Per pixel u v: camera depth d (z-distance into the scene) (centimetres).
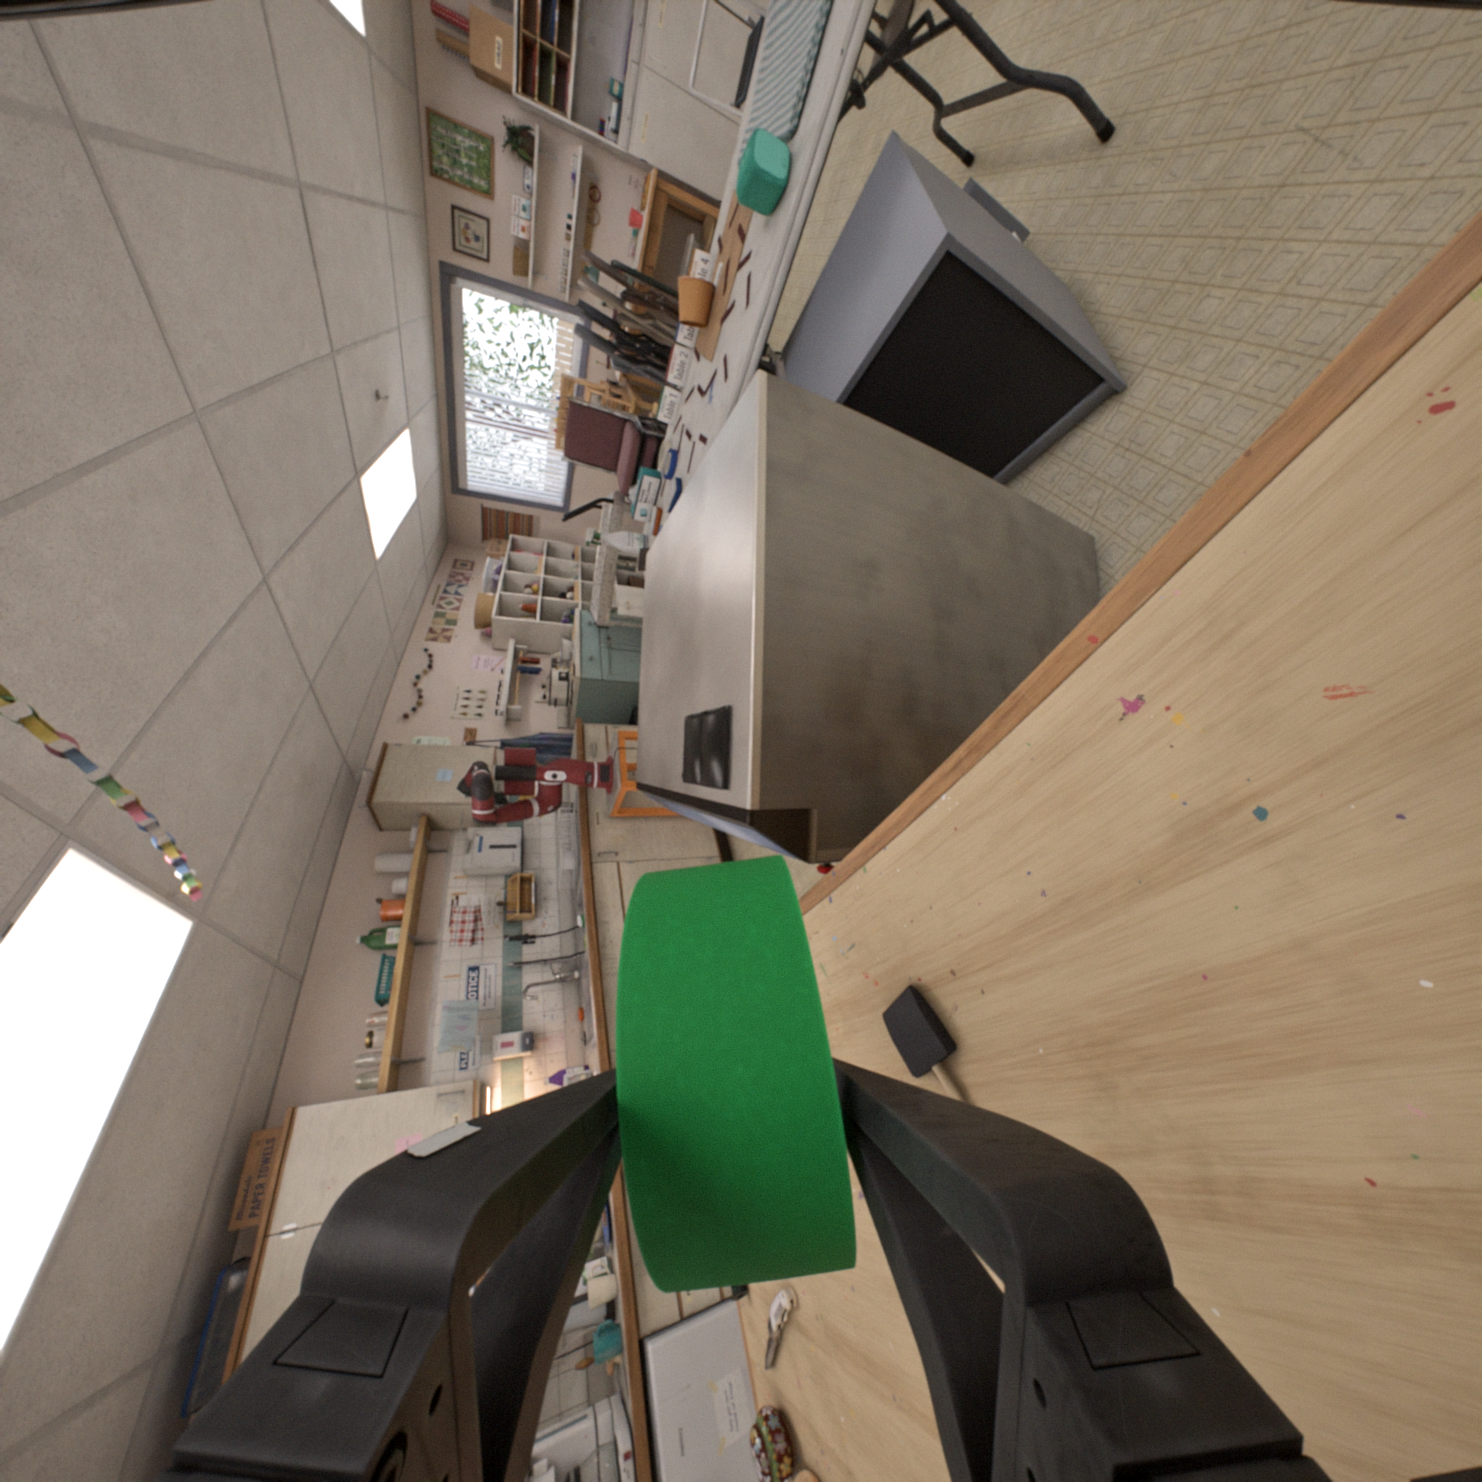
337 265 181.6
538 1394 5.6
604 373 387.5
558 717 360.7
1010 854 27.1
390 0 189.1
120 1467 89.1
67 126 74.1
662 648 92.4
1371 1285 12.2
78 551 88.5
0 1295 70.9
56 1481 76.0
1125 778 21.1
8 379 71.4
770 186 80.4
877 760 61.5
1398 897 12.7
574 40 220.0
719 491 65.7
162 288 100.9
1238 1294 15.1
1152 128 75.8
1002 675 73.8
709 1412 114.3
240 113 115.4
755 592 54.0
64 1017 87.2
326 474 199.1
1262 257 63.2
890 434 64.0
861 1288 35.8
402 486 308.7
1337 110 54.0
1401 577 12.7
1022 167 102.1
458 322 331.1
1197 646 18.3
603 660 342.3
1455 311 11.4
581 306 199.8
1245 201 64.5
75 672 89.9
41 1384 75.6
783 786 55.3
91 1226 89.1
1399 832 12.7
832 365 88.4
